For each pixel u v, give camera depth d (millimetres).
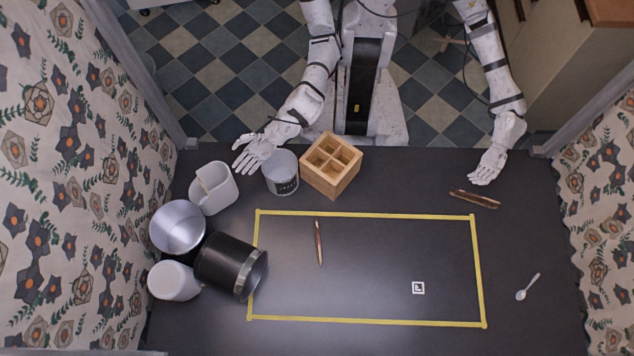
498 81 1423
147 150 1369
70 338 983
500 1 2592
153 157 1418
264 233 1506
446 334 1364
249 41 2758
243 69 2670
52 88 873
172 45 2756
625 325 1184
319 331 1374
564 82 2028
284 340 1365
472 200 1515
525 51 2277
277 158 1525
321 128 2060
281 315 1395
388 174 1589
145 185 1375
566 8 1884
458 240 1486
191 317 1396
